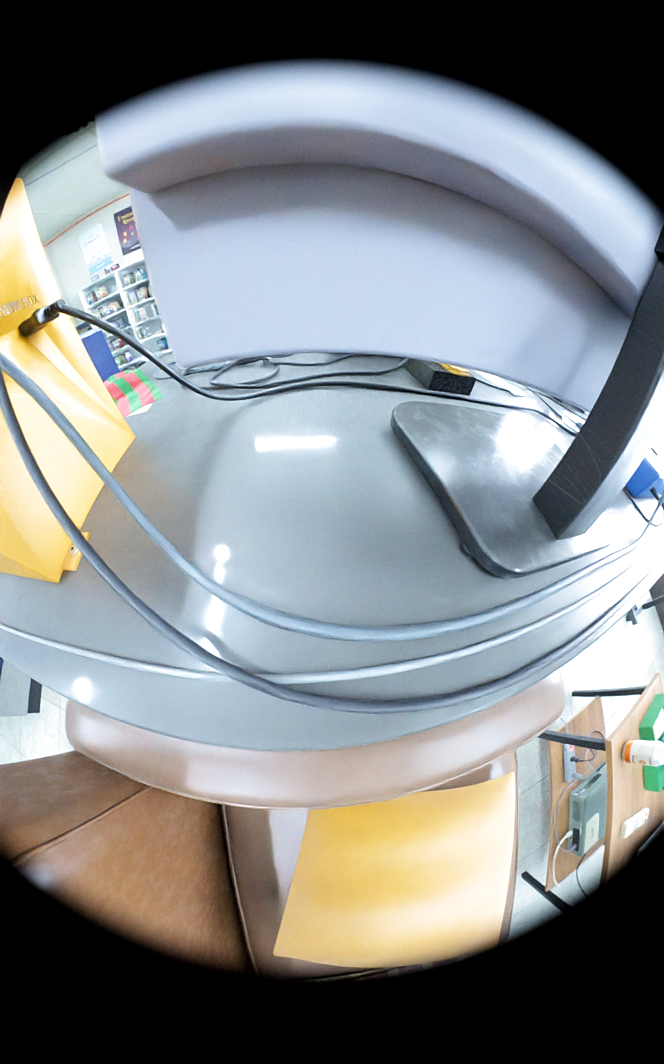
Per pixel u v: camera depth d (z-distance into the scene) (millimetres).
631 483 143
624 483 63
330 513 123
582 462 72
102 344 854
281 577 102
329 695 73
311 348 82
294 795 125
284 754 153
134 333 1893
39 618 75
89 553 59
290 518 121
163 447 163
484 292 53
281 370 255
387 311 68
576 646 67
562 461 85
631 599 76
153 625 65
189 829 110
